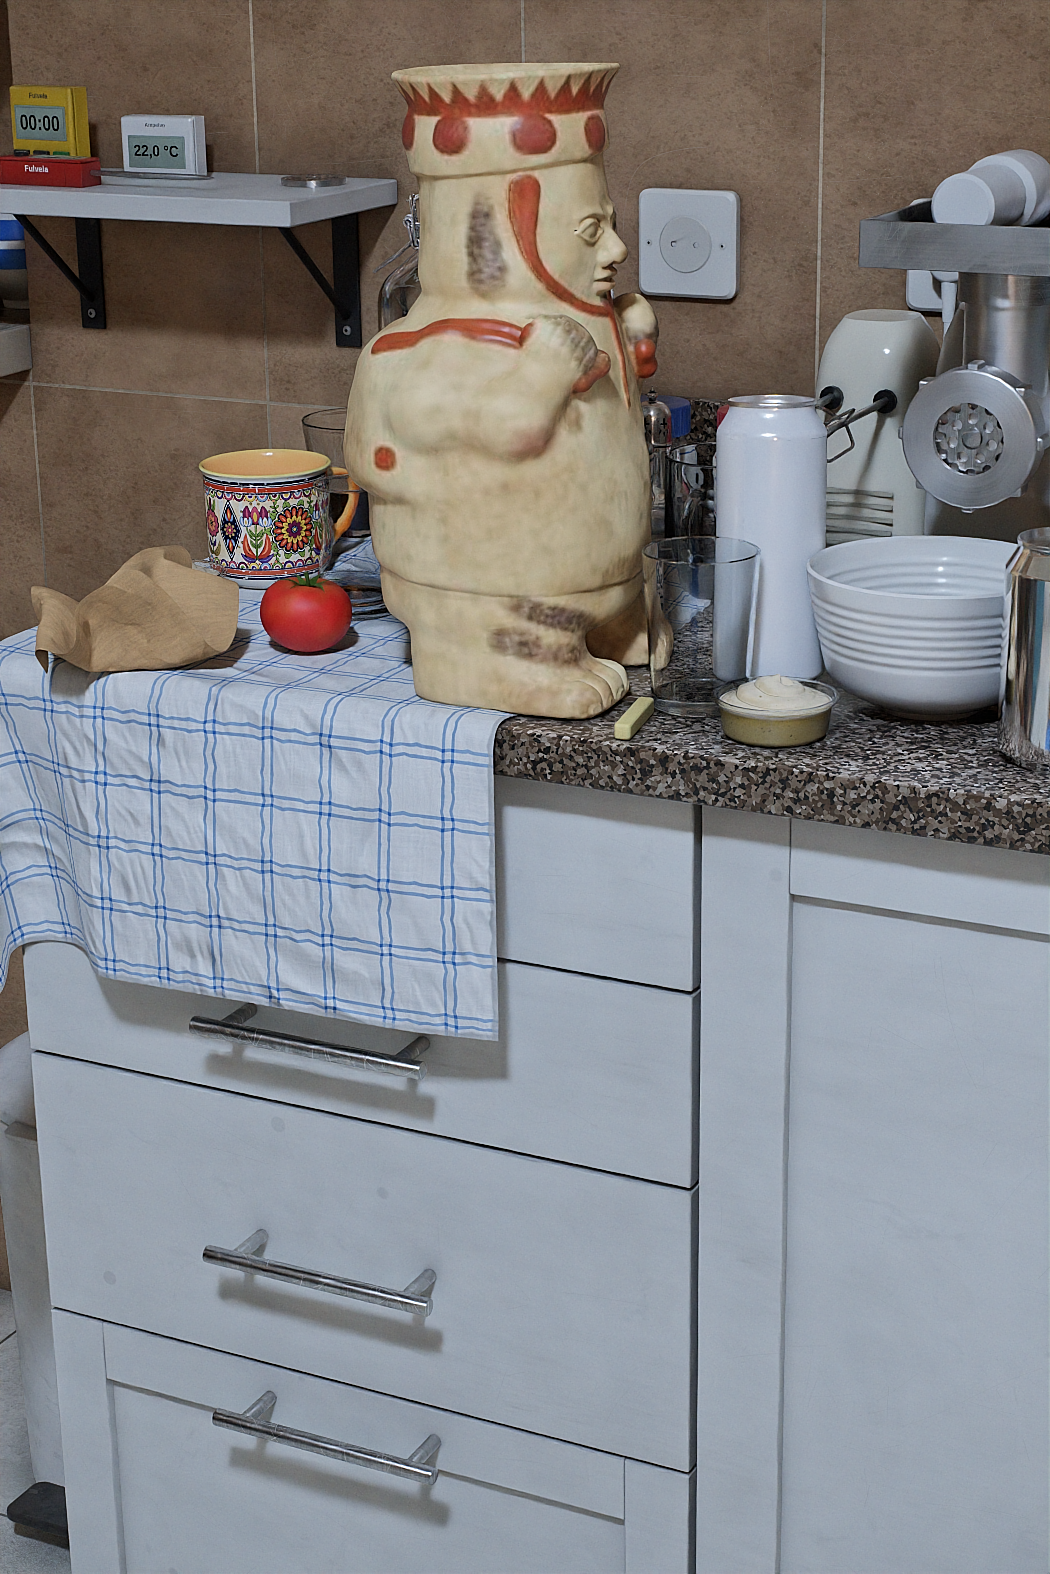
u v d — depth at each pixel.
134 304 2.343
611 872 1.597
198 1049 1.783
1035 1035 1.512
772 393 2.098
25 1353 2.365
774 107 2.030
